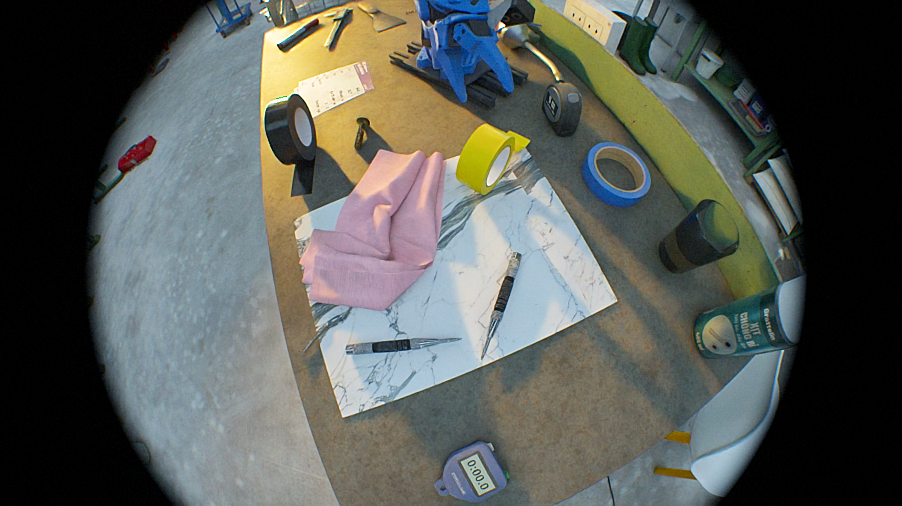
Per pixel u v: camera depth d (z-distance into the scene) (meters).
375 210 0.347
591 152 0.372
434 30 0.276
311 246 0.359
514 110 0.434
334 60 0.516
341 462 0.281
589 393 0.294
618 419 0.281
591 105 0.437
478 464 0.260
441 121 0.431
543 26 0.467
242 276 1.289
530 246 0.353
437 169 0.379
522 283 0.338
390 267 0.317
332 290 0.335
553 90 0.371
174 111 1.909
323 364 0.319
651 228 0.356
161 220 1.462
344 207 0.378
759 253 0.254
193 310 1.241
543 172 0.391
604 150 0.378
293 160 0.378
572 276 0.338
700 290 0.323
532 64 0.478
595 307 0.324
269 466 0.991
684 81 1.685
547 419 0.288
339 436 0.291
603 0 2.179
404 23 0.554
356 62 0.506
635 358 0.302
